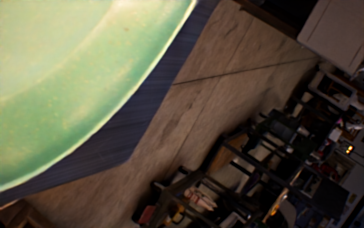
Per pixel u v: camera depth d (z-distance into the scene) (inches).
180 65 12.27
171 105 141.96
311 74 377.42
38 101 7.09
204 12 11.62
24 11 6.01
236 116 226.83
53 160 6.99
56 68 7.32
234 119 226.84
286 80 290.45
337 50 95.51
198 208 283.91
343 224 593.35
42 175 9.33
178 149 174.97
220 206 330.71
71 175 10.47
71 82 7.48
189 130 173.01
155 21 8.02
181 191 173.11
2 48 6.05
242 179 380.37
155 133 144.02
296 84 336.65
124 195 152.46
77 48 7.51
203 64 145.31
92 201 131.67
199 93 158.25
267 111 295.02
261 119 292.81
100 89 7.75
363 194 581.69
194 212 162.33
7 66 6.34
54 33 6.82
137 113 11.67
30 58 6.67
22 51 6.43
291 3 141.44
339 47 95.31
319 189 221.33
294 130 271.82
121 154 12.31
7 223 85.68
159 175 173.32
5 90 6.59
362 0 92.63
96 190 129.60
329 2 94.86
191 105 158.21
